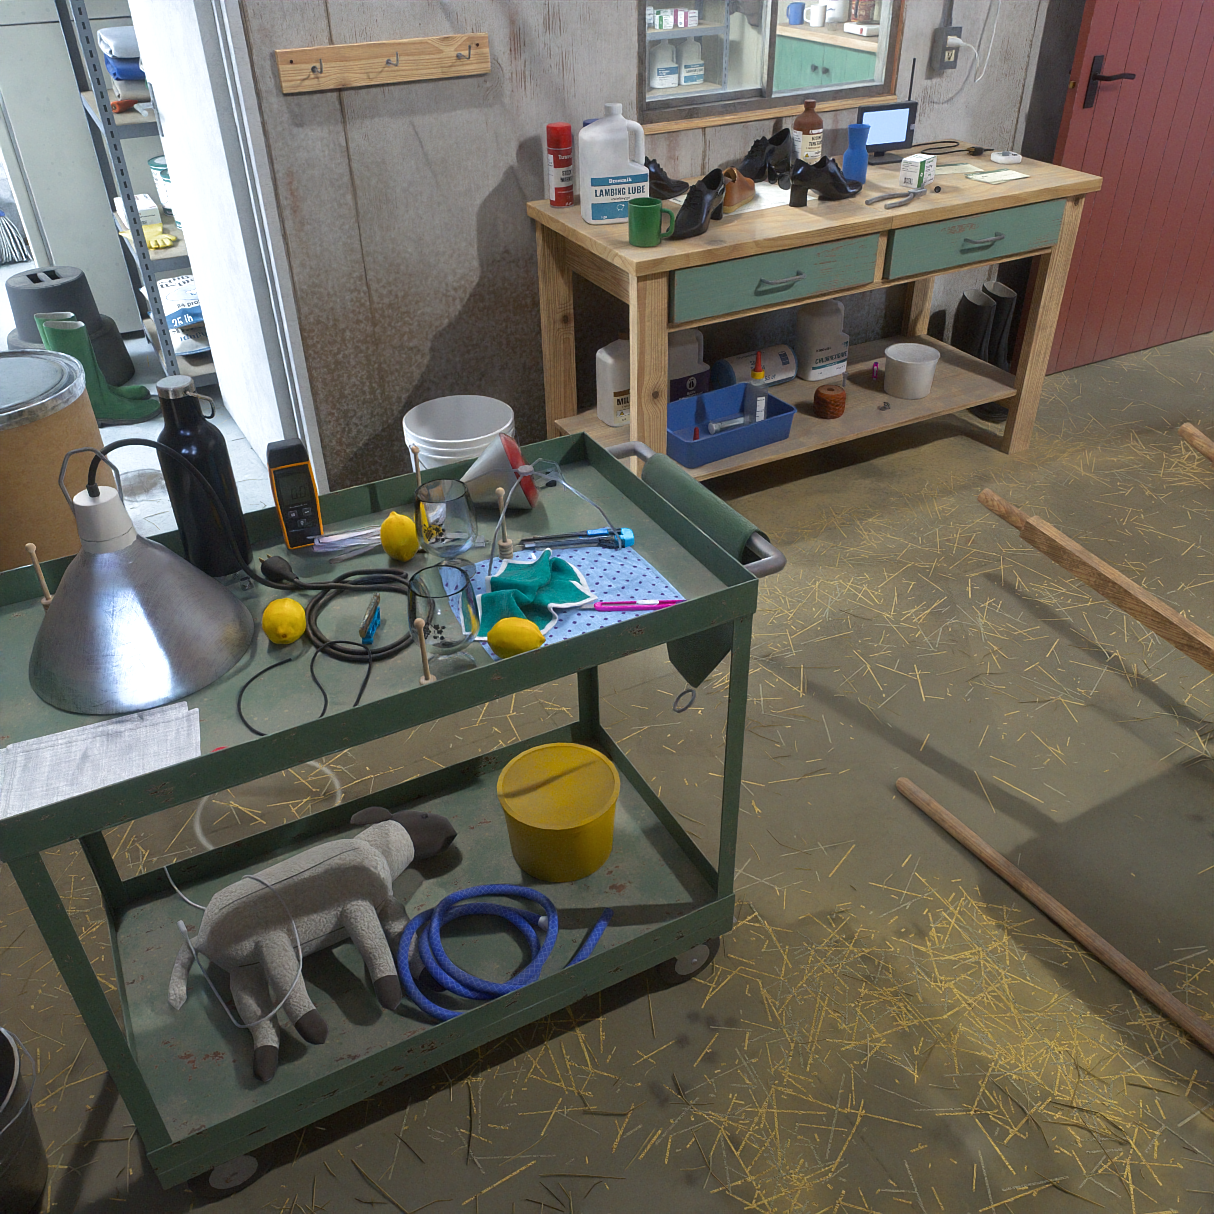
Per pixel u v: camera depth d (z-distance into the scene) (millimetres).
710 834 2161
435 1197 1583
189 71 2707
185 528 1424
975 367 3533
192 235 3410
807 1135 1649
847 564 2972
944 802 2221
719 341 3460
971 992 1848
